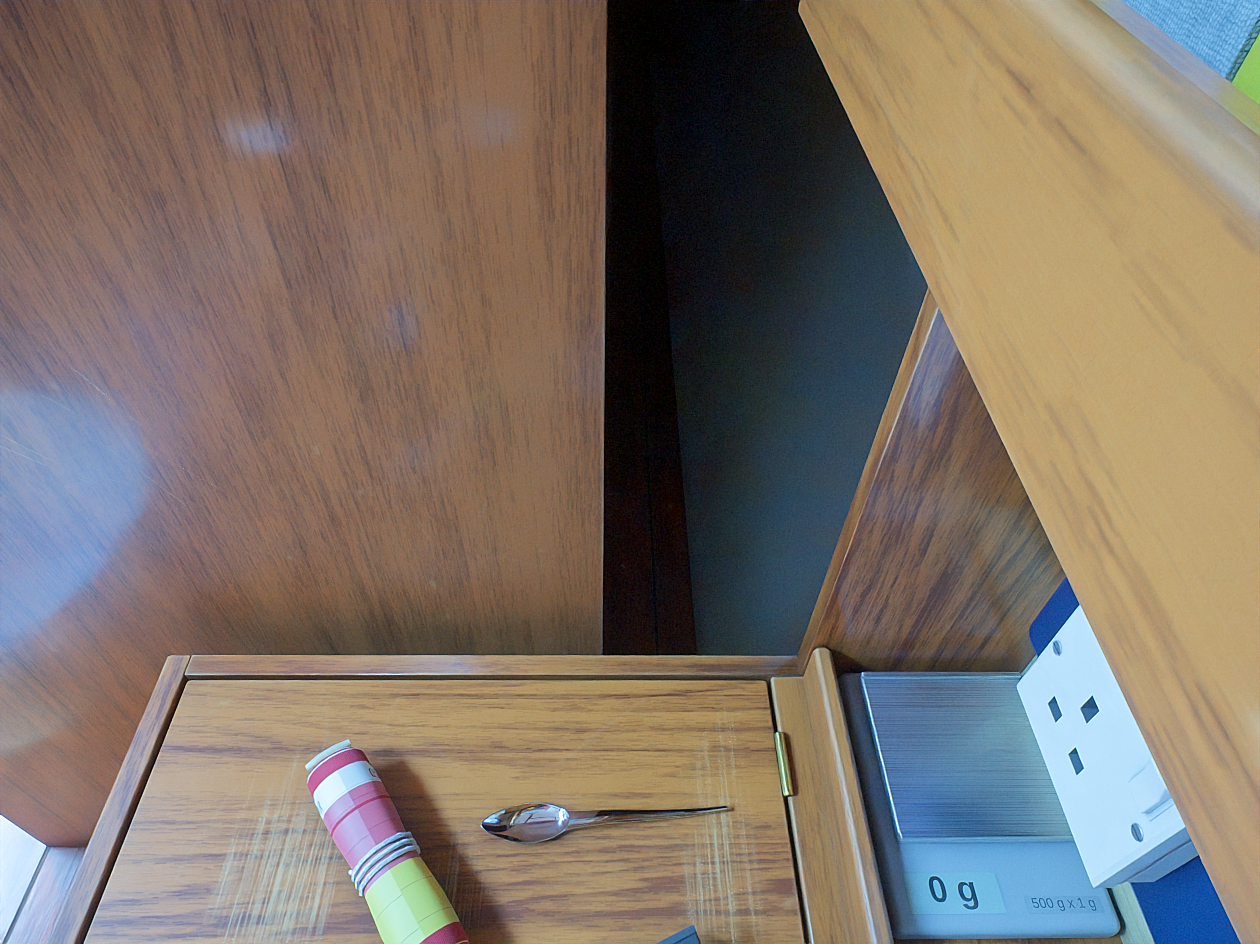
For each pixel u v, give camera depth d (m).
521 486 0.453
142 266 0.346
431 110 0.299
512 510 0.468
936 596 0.459
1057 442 0.097
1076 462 0.093
